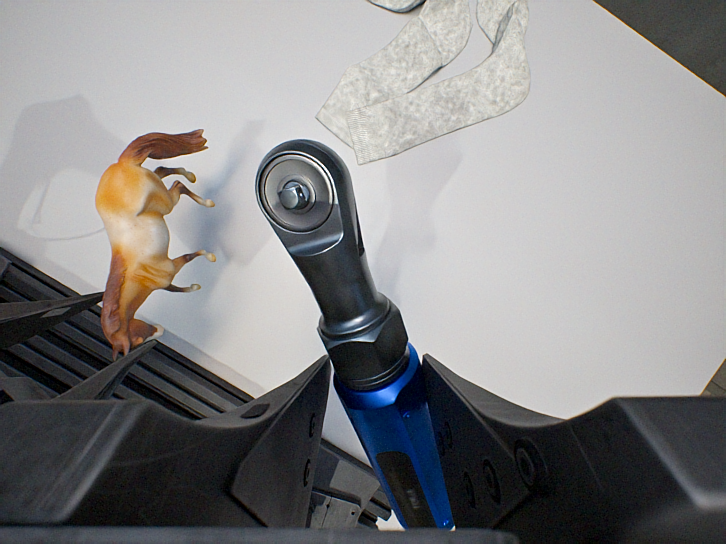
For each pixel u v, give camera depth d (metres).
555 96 0.460
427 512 0.145
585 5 0.452
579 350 0.486
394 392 0.118
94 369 0.430
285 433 0.079
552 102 0.460
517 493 0.054
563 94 0.460
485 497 0.070
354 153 0.458
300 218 0.101
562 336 0.484
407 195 0.464
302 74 0.449
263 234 0.462
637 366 0.490
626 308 0.483
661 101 0.464
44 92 0.442
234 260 0.464
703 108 0.466
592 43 0.456
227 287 0.466
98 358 0.452
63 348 0.430
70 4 0.435
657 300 0.484
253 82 0.448
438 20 0.440
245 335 0.472
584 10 0.453
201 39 0.442
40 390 0.238
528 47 0.454
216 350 0.472
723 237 0.480
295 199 0.091
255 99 0.450
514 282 0.476
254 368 0.475
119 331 0.257
